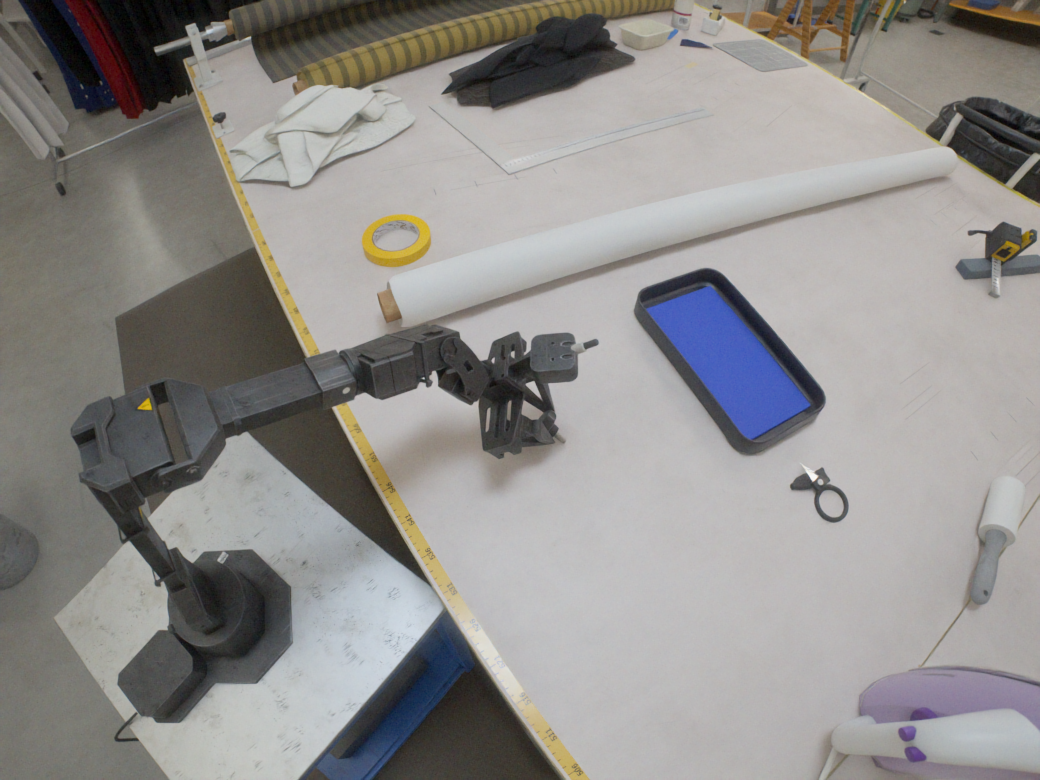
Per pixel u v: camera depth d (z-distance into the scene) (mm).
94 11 2159
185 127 2935
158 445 395
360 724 1048
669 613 607
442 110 1210
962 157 1342
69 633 658
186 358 1898
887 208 1098
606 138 1155
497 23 1388
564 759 510
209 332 1971
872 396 790
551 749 517
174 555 572
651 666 572
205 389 452
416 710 1161
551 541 657
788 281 926
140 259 2224
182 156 2728
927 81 4006
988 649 557
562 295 882
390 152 1109
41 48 3935
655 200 1036
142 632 675
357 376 512
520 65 1255
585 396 775
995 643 561
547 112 1219
